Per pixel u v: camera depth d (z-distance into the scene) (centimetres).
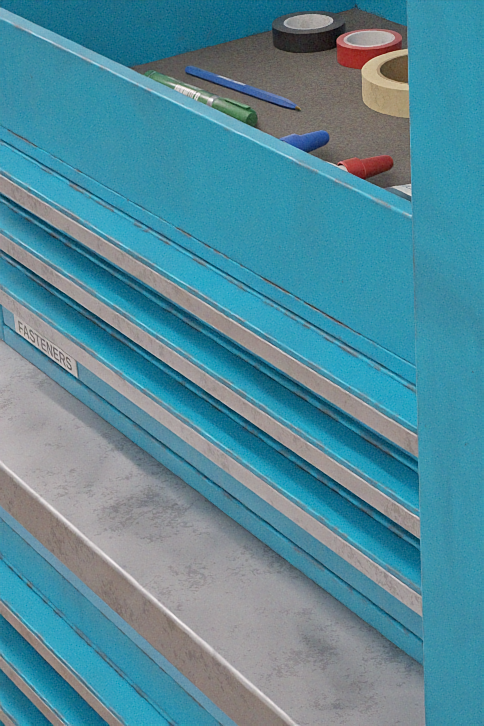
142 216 134.0
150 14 160.7
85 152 138.8
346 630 123.7
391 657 120.7
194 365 128.3
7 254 159.0
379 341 112.1
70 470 144.4
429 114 85.4
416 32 84.3
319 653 121.6
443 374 90.9
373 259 109.9
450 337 89.4
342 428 118.3
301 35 160.8
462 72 82.4
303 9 169.2
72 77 136.8
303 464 125.2
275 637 123.5
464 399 90.0
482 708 97.2
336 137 143.1
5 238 150.1
